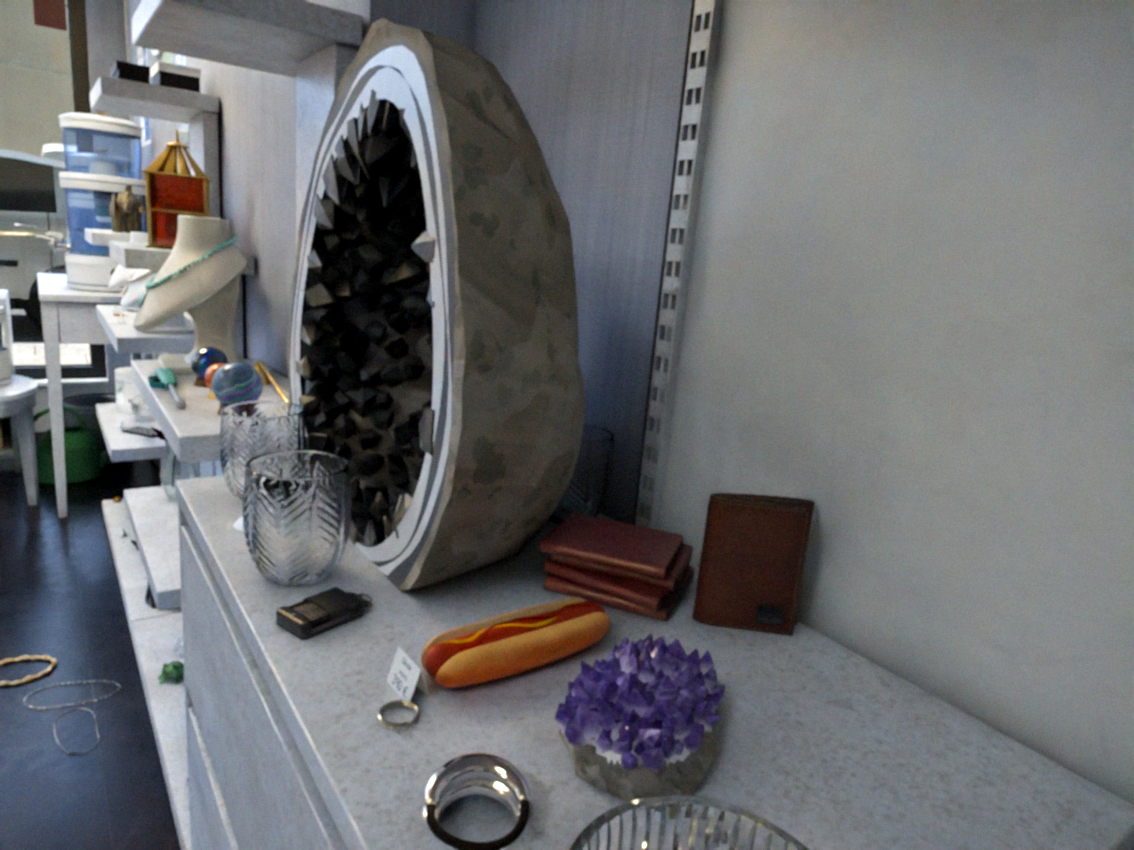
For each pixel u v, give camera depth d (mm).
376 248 755
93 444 2948
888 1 543
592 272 854
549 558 707
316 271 762
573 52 856
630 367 809
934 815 412
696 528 742
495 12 989
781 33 621
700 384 725
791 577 588
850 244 582
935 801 423
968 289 510
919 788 433
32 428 2620
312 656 511
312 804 443
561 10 869
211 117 1712
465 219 497
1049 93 462
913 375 546
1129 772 451
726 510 581
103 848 1264
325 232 747
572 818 387
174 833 1308
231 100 1627
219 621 660
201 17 898
